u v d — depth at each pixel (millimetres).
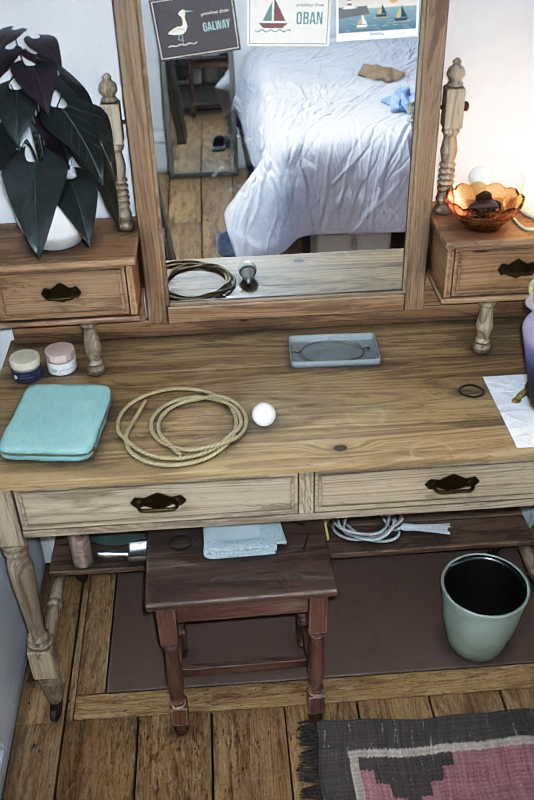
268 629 2209
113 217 1662
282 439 1648
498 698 2024
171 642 1777
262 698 2042
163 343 1944
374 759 1896
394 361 1858
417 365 1843
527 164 1692
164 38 1561
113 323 1941
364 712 2003
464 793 1827
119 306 1719
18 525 1650
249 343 1934
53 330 1941
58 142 1570
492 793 1825
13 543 1674
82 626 2232
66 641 2194
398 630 2195
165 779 1879
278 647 2161
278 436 1656
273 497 1657
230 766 1901
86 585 2347
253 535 1808
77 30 1638
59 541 2172
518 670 2085
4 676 1935
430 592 2295
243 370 1845
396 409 1716
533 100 1768
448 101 1646
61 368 1833
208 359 1884
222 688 2067
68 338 1955
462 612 1988
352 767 1882
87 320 1725
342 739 1939
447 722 1968
